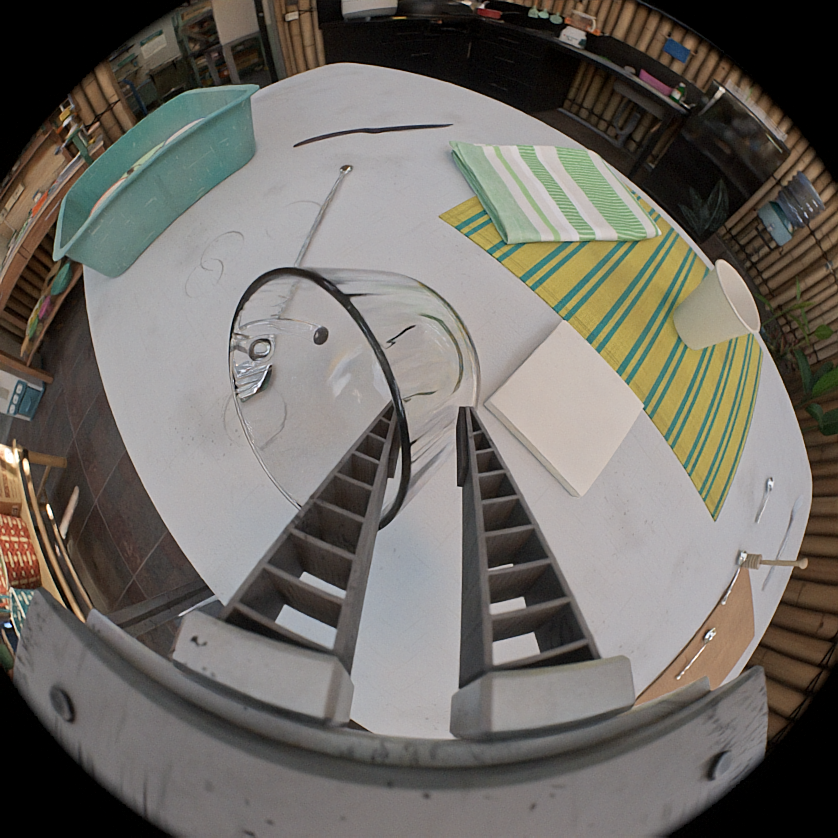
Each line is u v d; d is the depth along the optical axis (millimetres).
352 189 271
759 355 268
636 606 209
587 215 265
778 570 213
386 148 288
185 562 858
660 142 1122
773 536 223
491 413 234
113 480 884
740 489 232
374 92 329
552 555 60
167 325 237
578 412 223
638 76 691
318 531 72
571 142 320
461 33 835
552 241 265
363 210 265
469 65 1168
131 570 823
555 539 219
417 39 801
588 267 262
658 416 238
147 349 232
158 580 831
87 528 828
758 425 249
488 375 239
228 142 223
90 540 819
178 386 227
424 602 207
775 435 250
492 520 78
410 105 318
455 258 257
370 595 207
